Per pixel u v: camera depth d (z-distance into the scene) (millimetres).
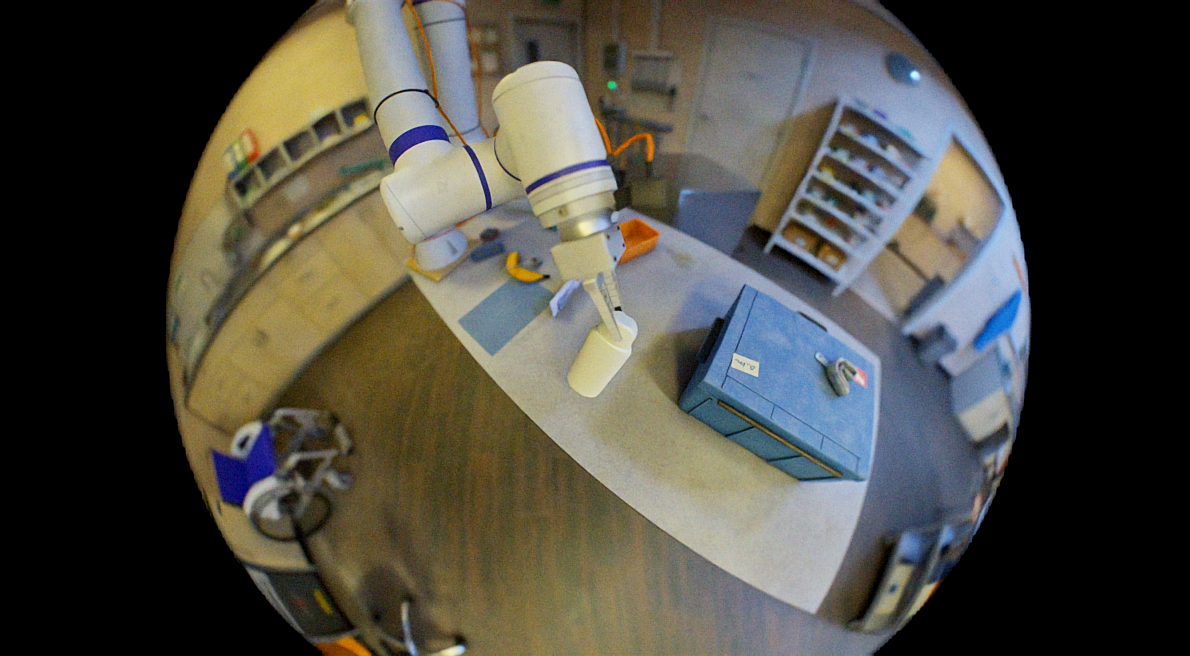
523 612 678
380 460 1034
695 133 2122
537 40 1631
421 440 1137
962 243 1535
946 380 1230
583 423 460
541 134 183
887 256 2539
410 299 1743
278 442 911
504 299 639
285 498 697
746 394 330
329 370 1326
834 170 1440
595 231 247
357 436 1090
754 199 1137
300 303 1086
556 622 658
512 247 771
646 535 924
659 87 1949
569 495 1038
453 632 546
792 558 280
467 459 1107
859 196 1239
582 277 260
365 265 1432
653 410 477
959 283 876
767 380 340
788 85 1212
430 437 1154
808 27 687
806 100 1205
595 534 930
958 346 964
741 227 1306
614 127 2656
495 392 1336
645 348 560
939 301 1143
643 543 902
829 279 2014
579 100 182
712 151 2152
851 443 267
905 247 2416
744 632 552
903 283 2157
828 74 906
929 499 649
